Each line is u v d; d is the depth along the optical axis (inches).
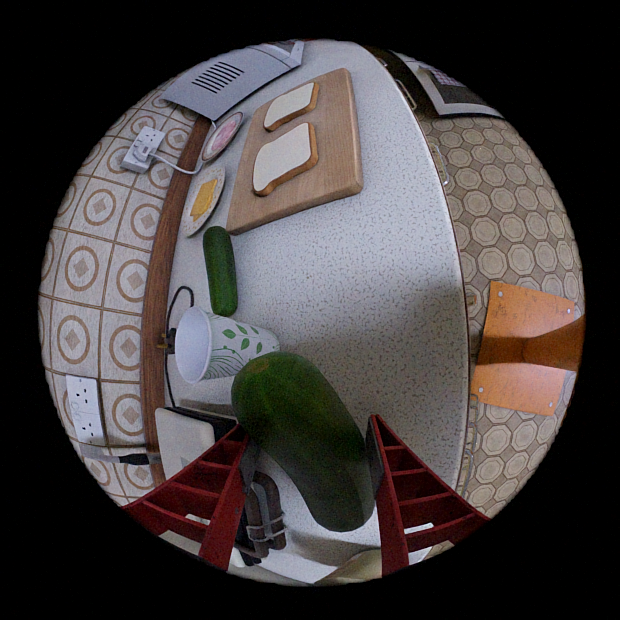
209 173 20.01
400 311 9.50
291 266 13.06
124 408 17.12
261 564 11.31
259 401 3.27
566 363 10.84
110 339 17.13
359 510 4.61
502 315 33.56
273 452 3.67
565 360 11.02
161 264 21.37
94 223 15.69
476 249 37.71
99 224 16.19
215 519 2.22
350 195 11.40
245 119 20.09
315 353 11.47
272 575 10.20
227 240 15.09
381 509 3.00
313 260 12.29
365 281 10.54
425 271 9.10
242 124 20.13
